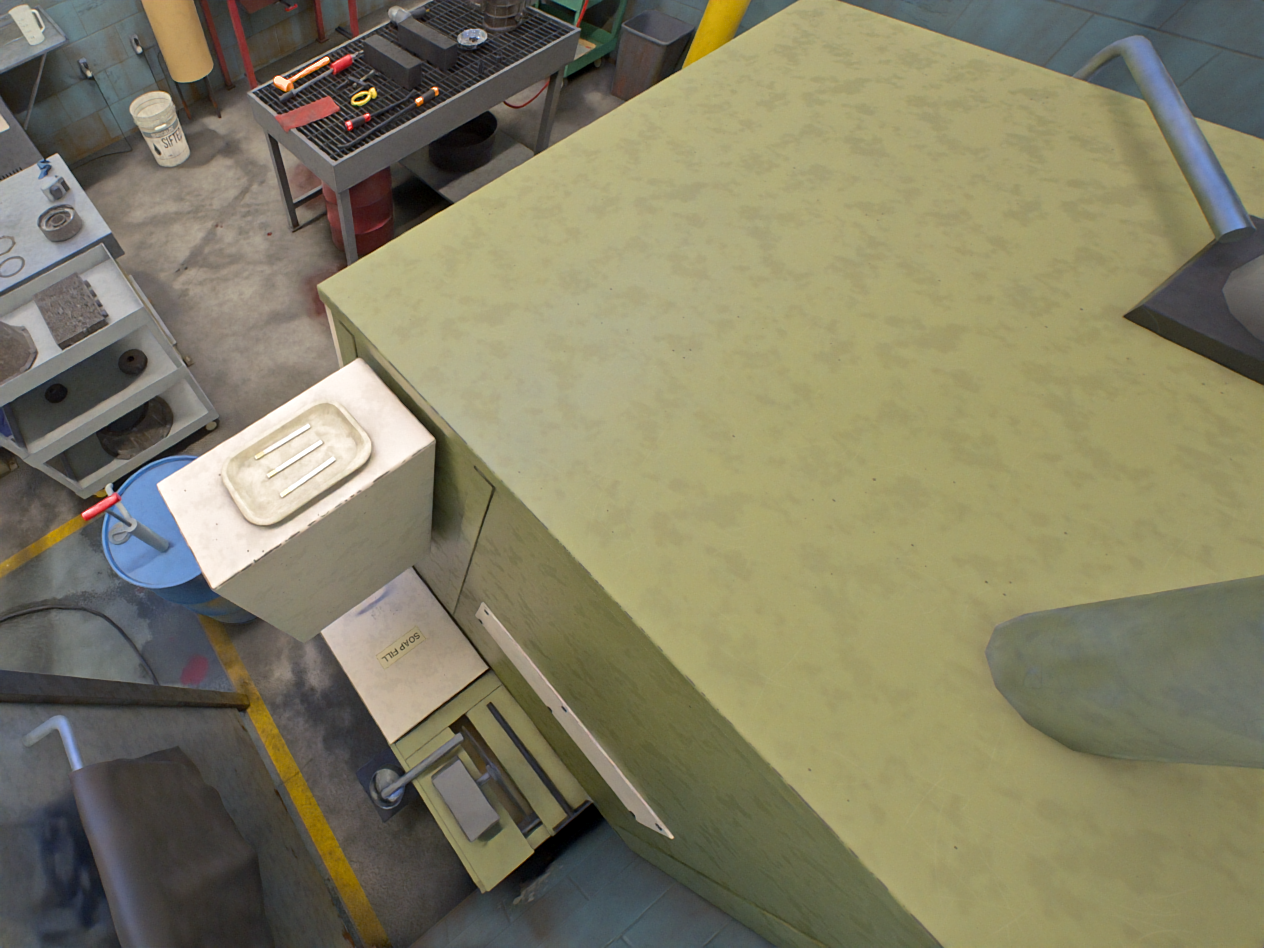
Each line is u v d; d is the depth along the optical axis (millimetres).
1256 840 383
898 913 402
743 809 559
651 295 674
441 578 1320
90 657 2236
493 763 1316
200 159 3766
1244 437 506
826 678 462
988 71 777
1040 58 2148
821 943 584
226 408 2735
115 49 3604
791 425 571
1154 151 672
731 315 645
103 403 2238
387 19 4306
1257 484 486
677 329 646
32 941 660
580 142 825
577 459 586
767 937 738
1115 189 654
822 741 443
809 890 535
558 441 599
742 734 453
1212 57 1846
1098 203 648
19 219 2202
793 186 726
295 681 2083
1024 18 2126
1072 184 666
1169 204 634
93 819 783
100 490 2513
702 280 674
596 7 3510
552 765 1341
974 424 546
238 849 1039
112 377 2298
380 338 701
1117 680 366
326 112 2435
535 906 1335
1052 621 419
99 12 3417
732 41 890
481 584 990
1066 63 2103
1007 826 404
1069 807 404
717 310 651
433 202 3235
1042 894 385
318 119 2420
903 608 479
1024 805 408
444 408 639
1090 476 508
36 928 675
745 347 622
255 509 662
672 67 3217
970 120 738
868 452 547
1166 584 461
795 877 546
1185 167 598
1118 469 508
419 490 789
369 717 1990
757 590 502
